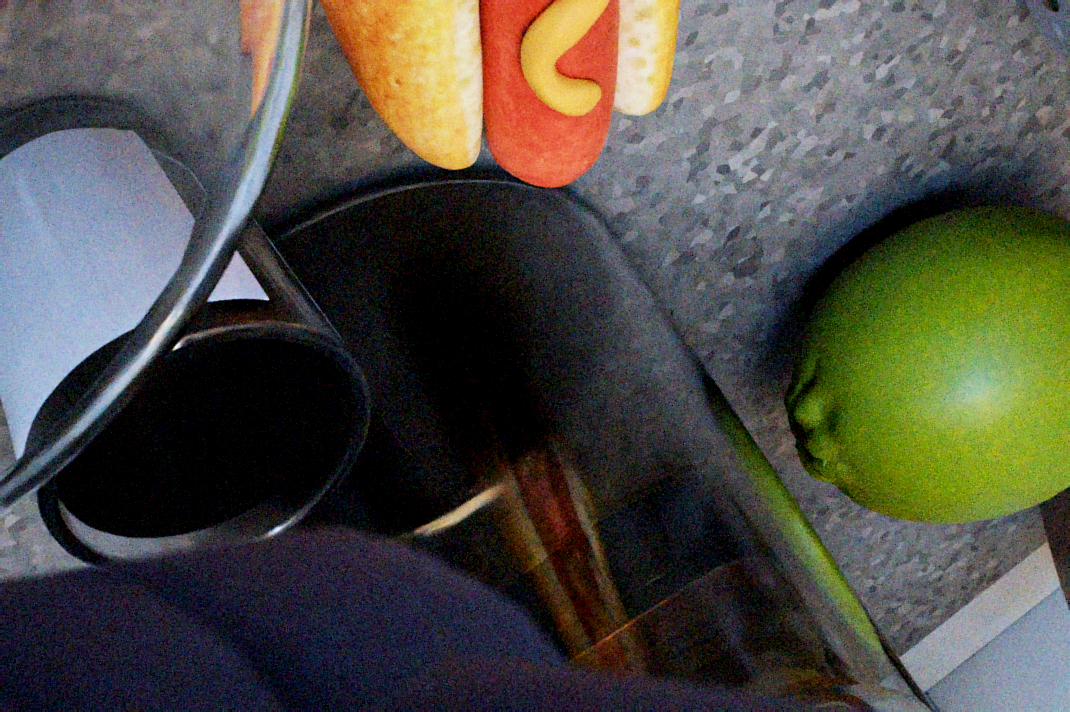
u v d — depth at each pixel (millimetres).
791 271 438
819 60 398
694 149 399
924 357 406
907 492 417
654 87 317
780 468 486
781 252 432
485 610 55
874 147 422
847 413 415
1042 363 405
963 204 447
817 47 395
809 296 446
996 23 412
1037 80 430
